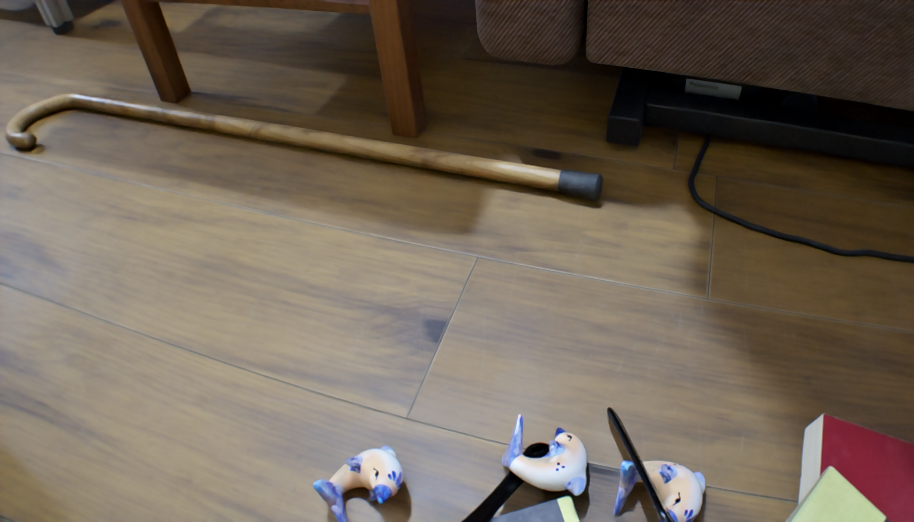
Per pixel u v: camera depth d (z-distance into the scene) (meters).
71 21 1.069
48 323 0.552
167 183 0.718
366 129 0.798
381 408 0.499
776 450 0.466
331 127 0.803
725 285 0.599
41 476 0.434
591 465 0.462
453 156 0.711
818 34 0.597
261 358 0.533
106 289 0.588
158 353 0.531
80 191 0.707
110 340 0.540
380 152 0.728
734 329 0.559
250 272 0.611
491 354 0.542
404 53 0.702
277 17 1.065
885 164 0.740
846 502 0.342
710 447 0.471
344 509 0.423
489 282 0.604
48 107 0.833
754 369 0.525
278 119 0.819
